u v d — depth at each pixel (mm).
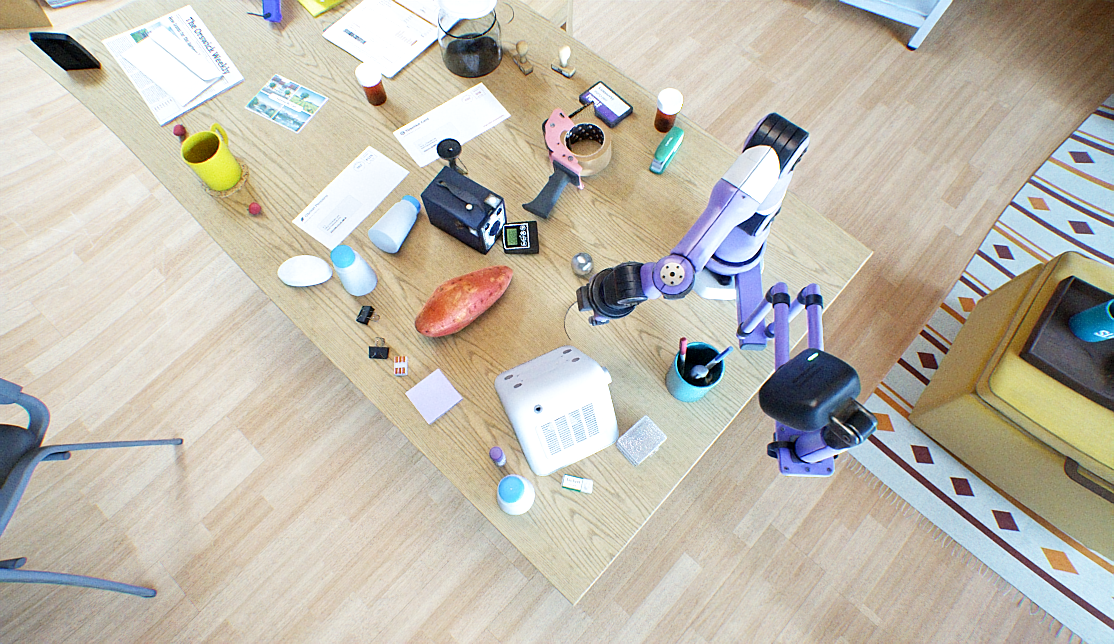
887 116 2205
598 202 1197
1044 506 1593
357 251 1151
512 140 1246
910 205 2069
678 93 1191
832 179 2101
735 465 1749
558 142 1172
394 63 1304
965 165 2135
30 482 1703
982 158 2148
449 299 1021
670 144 1185
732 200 701
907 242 2017
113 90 1285
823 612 1611
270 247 1152
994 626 1603
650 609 1611
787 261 1156
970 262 1991
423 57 1322
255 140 1240
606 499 996
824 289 1136
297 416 1782
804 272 1148
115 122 1255
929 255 2001
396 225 1108
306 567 1635
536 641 1580
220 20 1361
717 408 1053
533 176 1216
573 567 959
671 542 1672
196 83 1280
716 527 1688
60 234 1987
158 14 1364
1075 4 2398
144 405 1785
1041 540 1678
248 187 1199
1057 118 2214
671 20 2352
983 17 2393
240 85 1292
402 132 1248
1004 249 2010
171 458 1731
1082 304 1461
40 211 2017
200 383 1812
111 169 2082
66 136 2127
